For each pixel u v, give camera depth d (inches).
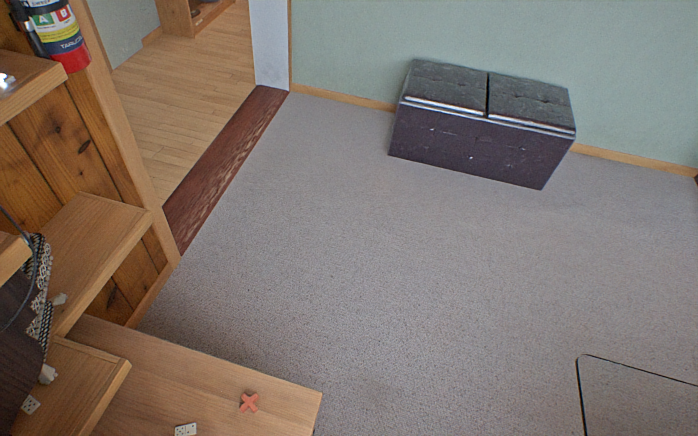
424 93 83.64
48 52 33.74
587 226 84.66
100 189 49.50
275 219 81.17
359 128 102.94
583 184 93.42
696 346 67.75
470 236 81.05
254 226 79.67
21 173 38.52
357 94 108.14
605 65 85.61
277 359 62.36
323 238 78.63
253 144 96.10
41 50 32.73
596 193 91.62
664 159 96.75
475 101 82.68
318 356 63.03
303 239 78.19
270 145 96.49
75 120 43.16
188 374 40.72
